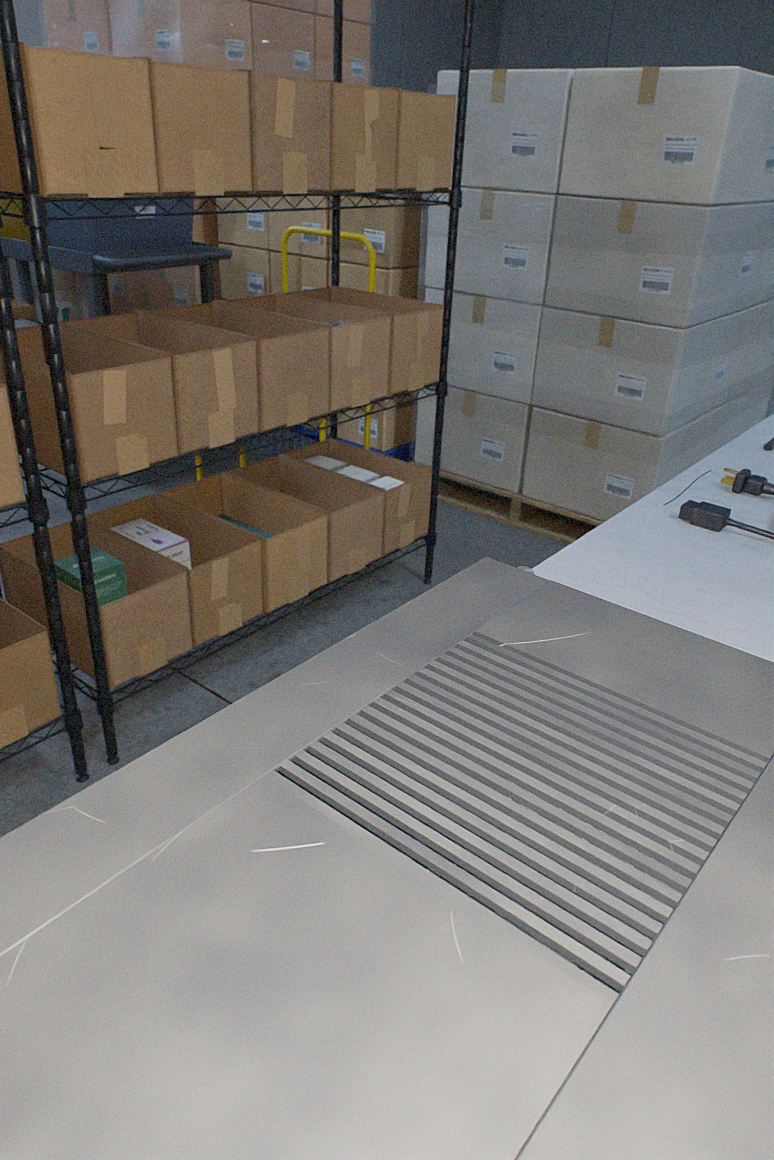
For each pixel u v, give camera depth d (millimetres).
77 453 1560
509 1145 183
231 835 260
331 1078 194
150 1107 187
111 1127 183
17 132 1285
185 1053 198
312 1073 195
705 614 747
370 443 3474
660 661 360
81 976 215
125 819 265
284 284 3348
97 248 3094
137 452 1651
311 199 3239
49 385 1542
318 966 220
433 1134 184
